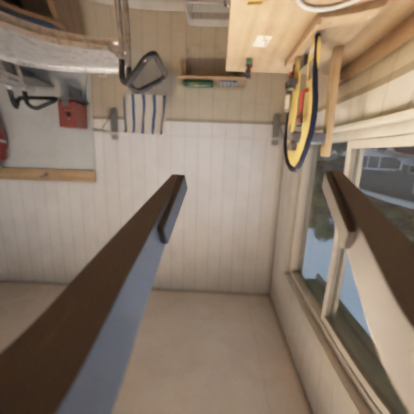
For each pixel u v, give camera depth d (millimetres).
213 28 2294
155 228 77
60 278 2915
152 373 1791
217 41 2318
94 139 2549
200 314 2496
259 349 2064
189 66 2374
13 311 2427
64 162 2601
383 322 53
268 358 1970
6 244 2838
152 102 2050
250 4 775
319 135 1086
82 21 2319
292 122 1183
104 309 53
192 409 1546
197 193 2643
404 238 62
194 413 1524
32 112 2497
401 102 902
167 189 93
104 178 2636
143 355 1953
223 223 2709
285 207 2377
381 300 54
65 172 2610
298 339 1856
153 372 1800
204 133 2506
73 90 2309
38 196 2700
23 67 2413
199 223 2717
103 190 2665
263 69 1390
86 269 63
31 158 2601
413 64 887
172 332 2230
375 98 1045
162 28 2306
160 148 2551
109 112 2487
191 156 2559
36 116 2505
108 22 2310
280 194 2586
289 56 1149
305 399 1642
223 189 2626
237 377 1786
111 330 53
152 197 89
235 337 2197
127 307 60
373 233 64
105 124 2297
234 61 1287
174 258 2817
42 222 2765
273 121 2464
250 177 2590
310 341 1625
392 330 50
